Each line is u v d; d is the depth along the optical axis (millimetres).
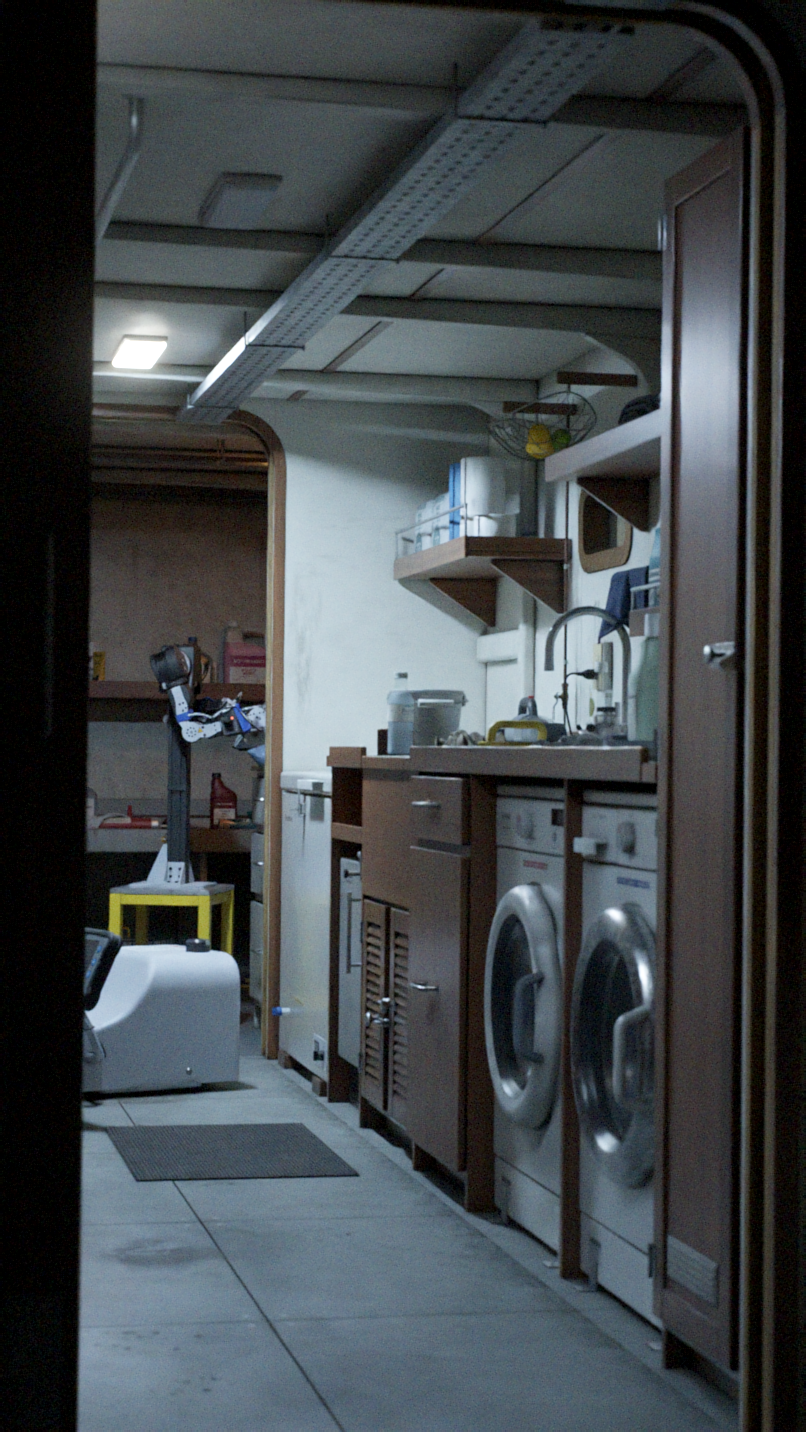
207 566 9959
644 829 4036
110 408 7337
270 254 5072
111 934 6114
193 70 3851
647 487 5988
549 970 4503
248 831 9276
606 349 5881
